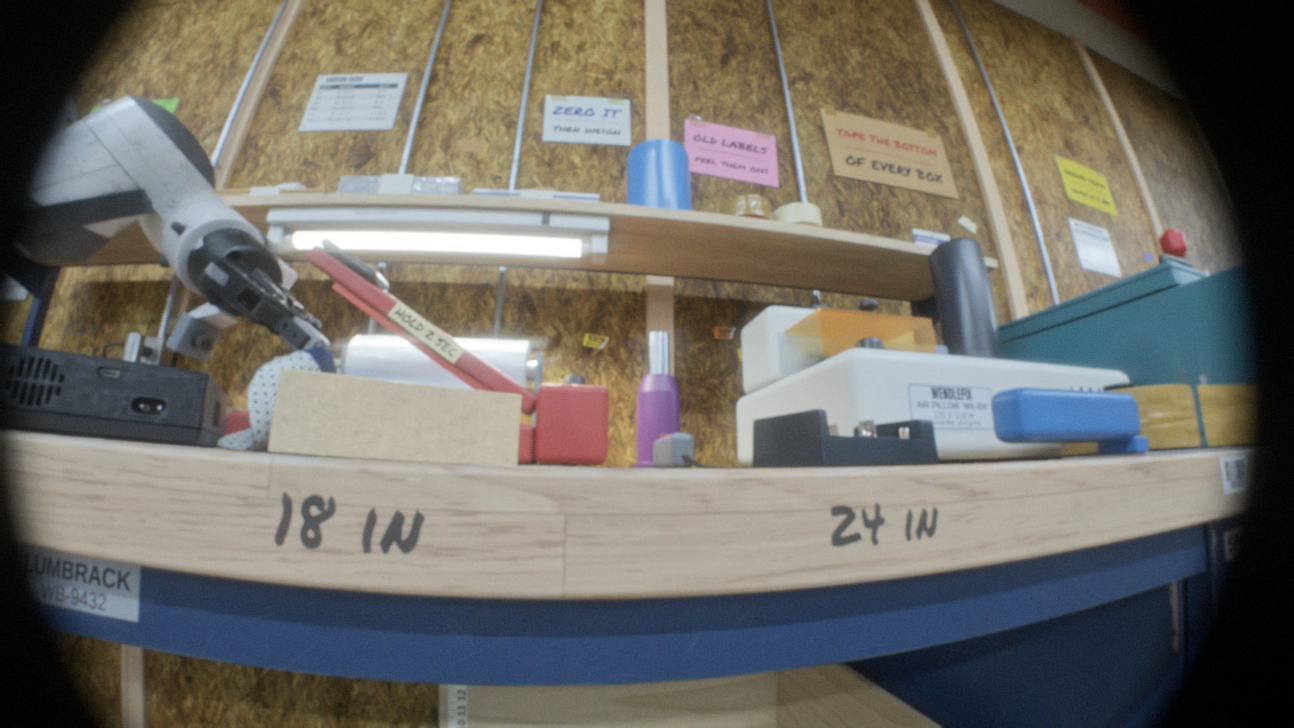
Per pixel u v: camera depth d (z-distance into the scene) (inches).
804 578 4.42
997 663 13.25
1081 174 55.77
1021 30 62.95
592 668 5.56
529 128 42.75
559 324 38.91
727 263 34.92
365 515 3.98
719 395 39.56
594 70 45.49
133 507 3.61
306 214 25.92
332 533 3.90
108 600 4.69
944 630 6.29
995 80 57.09
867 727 16.80
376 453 9.50
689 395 39.18
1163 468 5.55
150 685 27.54
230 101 39.17
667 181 31.28
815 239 30.54
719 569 4.33
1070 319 18.70
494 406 11.03
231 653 4.89
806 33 51.93
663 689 24.83
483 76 43.50
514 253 33.66
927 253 31.42
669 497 4.41
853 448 7.64
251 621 5.03
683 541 4.34
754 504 4.51
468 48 44.12
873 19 55.21
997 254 48.50
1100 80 63.61
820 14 53.45
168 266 13.11
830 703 19.82
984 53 58.41
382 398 9.76
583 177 42.31
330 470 4.02
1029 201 50.52
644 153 32.11
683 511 4.40
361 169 39.47
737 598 6.00
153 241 13.46
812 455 7.48
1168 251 18.32
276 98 39.92
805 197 44.16
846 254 32.43
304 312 36.02
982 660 13.92
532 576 4.09
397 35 43.44
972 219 49.02
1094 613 10.19
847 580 4.49
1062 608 6.67
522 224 27.72
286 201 25.51
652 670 5.65
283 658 5.00
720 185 44.27
